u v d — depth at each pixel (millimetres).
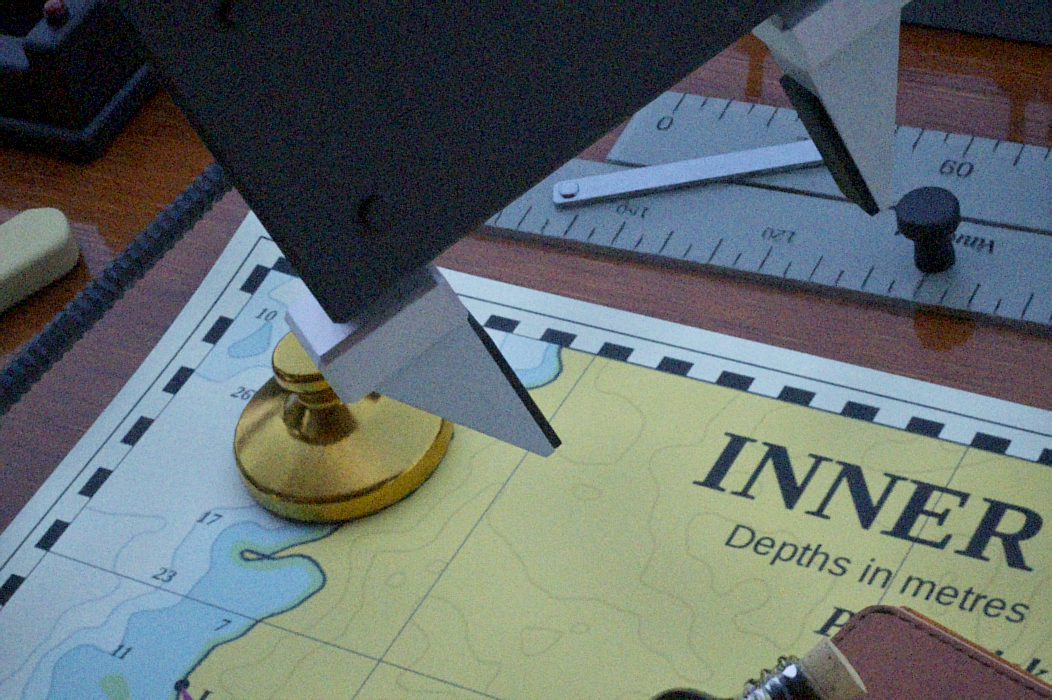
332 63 438
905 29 824
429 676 682
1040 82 796
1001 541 672
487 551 709
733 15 460
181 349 794
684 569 689
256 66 433
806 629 666
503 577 701
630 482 716
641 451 723
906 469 697
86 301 761
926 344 728
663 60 459
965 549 673
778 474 706
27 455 777
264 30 431
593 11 450
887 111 490
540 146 458
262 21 430
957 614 658
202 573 727
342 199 449
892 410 713
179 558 733
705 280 766
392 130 446
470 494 726
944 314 735
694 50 460
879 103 488
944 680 609
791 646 663
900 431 707
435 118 448
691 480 711
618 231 783
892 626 624
